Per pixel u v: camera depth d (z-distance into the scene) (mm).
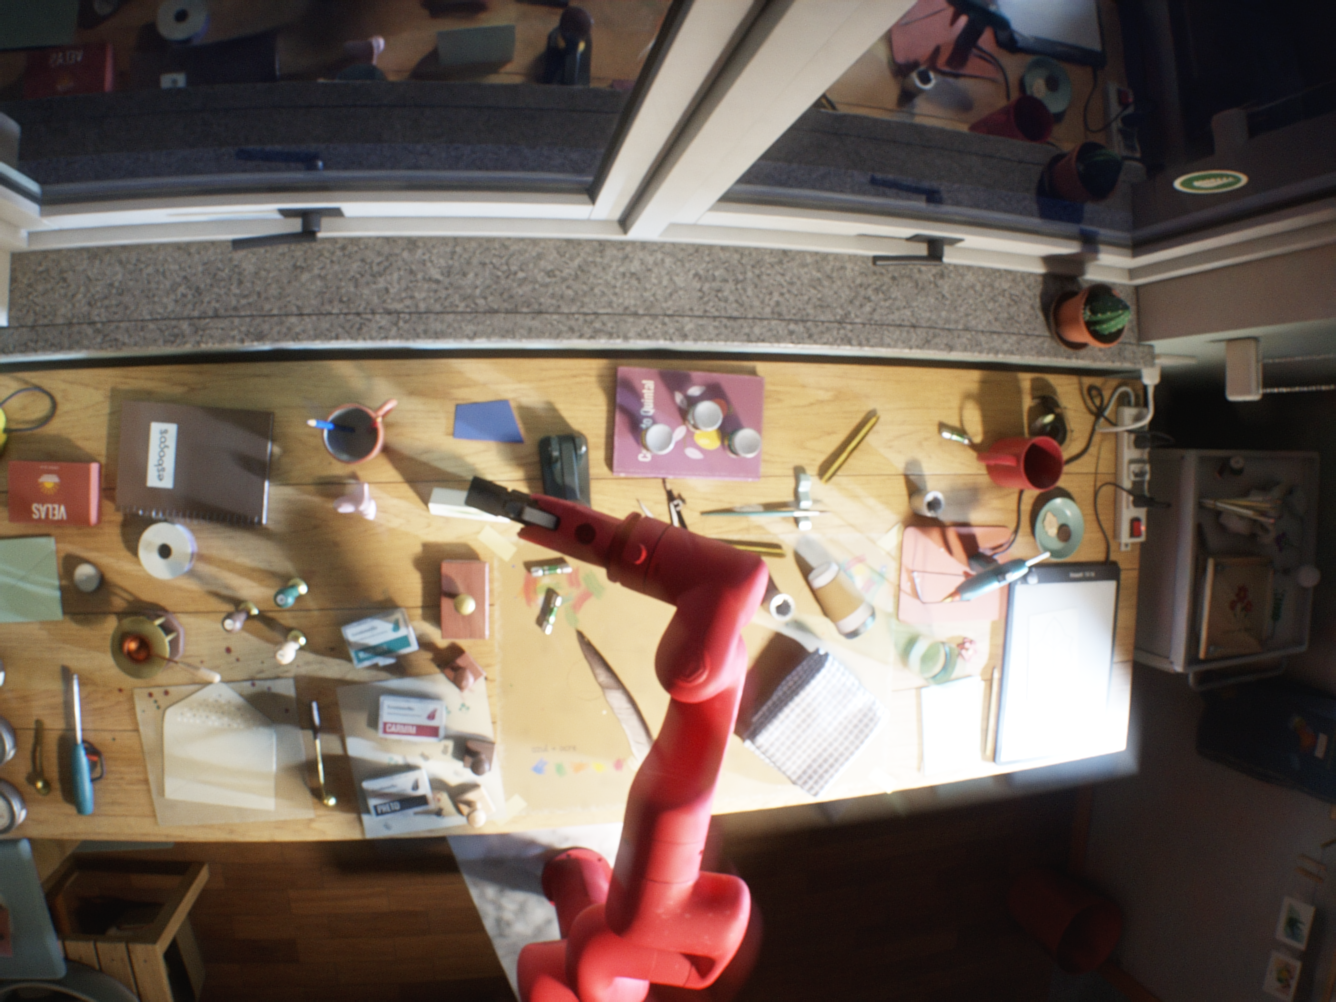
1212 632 1321
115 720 1012
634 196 724
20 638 974
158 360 1069
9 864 1115
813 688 1158
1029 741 1323
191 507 1006
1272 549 1408
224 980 1767
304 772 1076
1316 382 1377
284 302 756
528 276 807
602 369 1131
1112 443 1330
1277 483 1381
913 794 2140
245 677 1051
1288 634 1437
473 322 798
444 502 1038
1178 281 900
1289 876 1513
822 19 368
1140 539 1329
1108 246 887
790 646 1220
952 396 1252
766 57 412
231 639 1044
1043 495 1303
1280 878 1537
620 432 1128
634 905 759
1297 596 1436
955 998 2238
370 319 776
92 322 713
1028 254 909
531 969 965
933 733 1284
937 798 2158
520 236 798
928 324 906
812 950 2111
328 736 1081
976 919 2227
